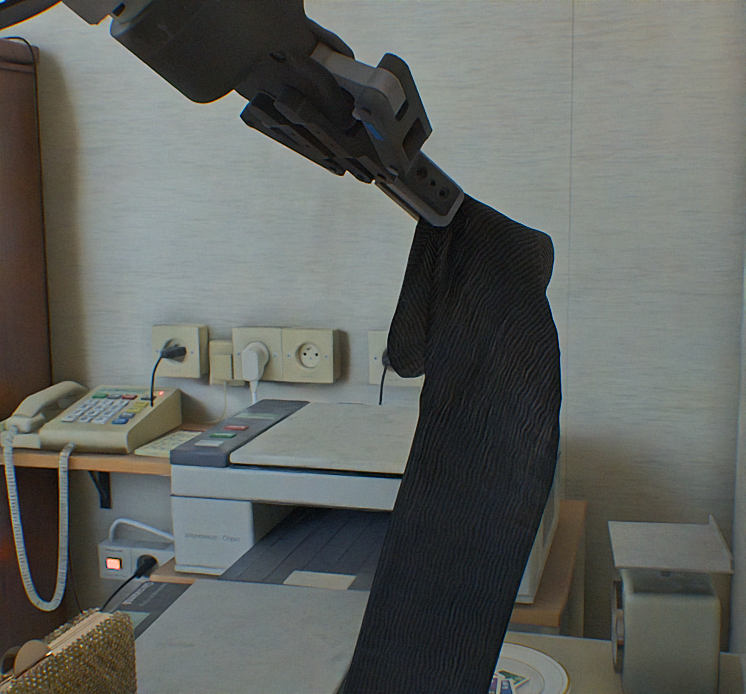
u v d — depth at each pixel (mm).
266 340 1605
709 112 1428
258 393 1667
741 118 1418
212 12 402
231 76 419
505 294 501
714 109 1425
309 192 1593
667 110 1441
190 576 1245
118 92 1649
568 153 1484
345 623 933
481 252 506
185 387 1698
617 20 1440
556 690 842
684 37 1421
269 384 1659
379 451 1207
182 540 1240
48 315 1667
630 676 847
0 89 1578
